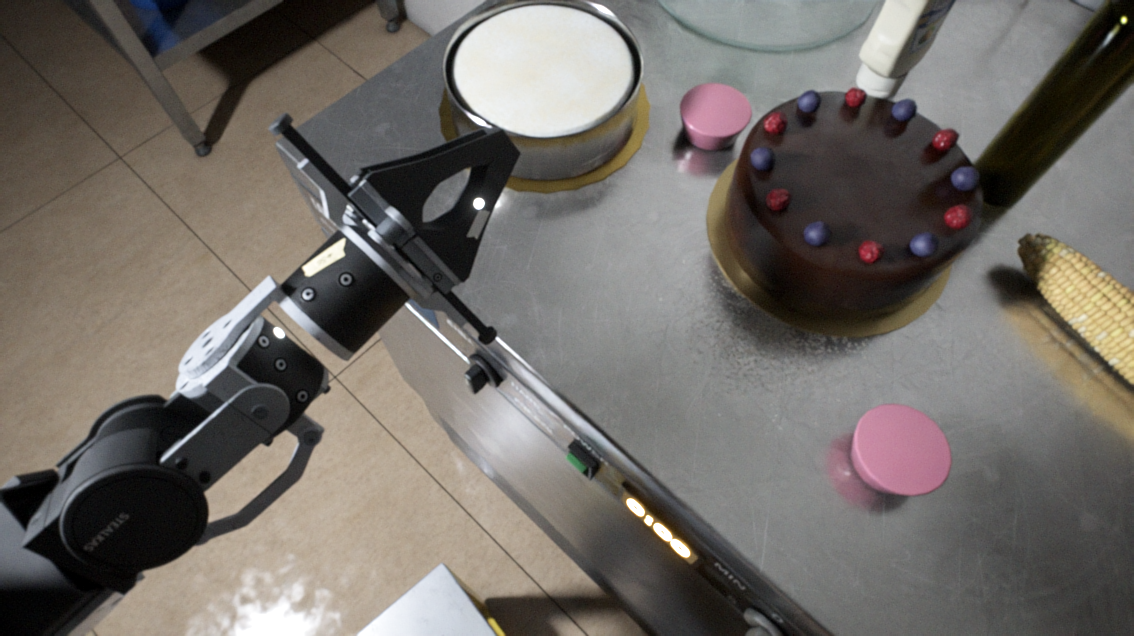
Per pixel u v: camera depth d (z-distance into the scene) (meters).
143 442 0.345
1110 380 0.508
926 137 0.524
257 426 0.348
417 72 0.657
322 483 1.373
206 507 0.350
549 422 0.576
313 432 0.373
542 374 0.510
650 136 0.619
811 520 0.460
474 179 0.405
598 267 0.554
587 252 0.561
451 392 0.846
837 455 0.481
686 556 0.534
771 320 0.531
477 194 0.395
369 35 1.981
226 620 1.255
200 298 1.572
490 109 0.565
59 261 1.619
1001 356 0.517
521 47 0.599
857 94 0.529
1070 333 0.526
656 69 0.659
